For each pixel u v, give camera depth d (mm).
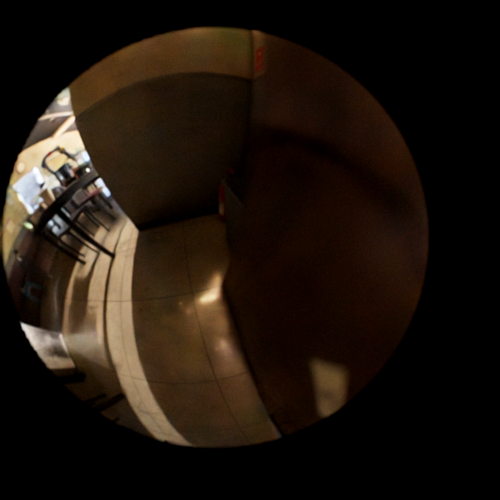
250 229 101
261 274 96
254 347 154
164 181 626
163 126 342
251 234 101
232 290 282
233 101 288
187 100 252
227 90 226
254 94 232
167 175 599
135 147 375
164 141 415
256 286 112
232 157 608
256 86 179
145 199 681
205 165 619
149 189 631
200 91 218
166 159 509
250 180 76
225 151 563
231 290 299
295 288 51
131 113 207
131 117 226
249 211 94
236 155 599
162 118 302
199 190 774
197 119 359
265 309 95
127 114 201
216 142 501
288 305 58
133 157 416
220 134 461
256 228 89
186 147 486
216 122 393
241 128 440
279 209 55
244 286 160
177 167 576
